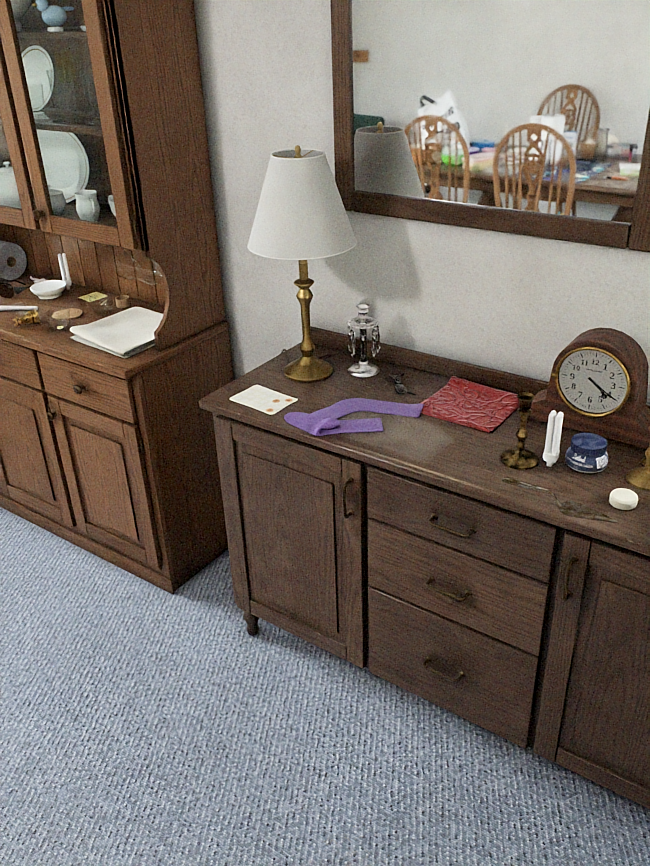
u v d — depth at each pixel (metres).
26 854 1.930
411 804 2.009
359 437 1.908
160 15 2.082
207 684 2.380
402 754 2.140
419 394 2.093
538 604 1.752
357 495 1.939
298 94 2.116
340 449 1.878
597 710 1.786
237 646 2.512
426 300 2.155
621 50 1.616
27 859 1.919
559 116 1.740
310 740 2.190
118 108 2.078
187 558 2.763
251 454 2.123
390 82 1.935
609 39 1.620
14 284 3.011
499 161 1.861
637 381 1.747
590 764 1.866
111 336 2.461
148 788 2.077
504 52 1.750
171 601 2.708
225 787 2.072
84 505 2.828
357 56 1.957
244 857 1.903
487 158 1.874
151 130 2.157
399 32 1.869
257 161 2.289
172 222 2.308
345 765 2.116
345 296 2.310
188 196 2.332
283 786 2.068
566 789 2.030
